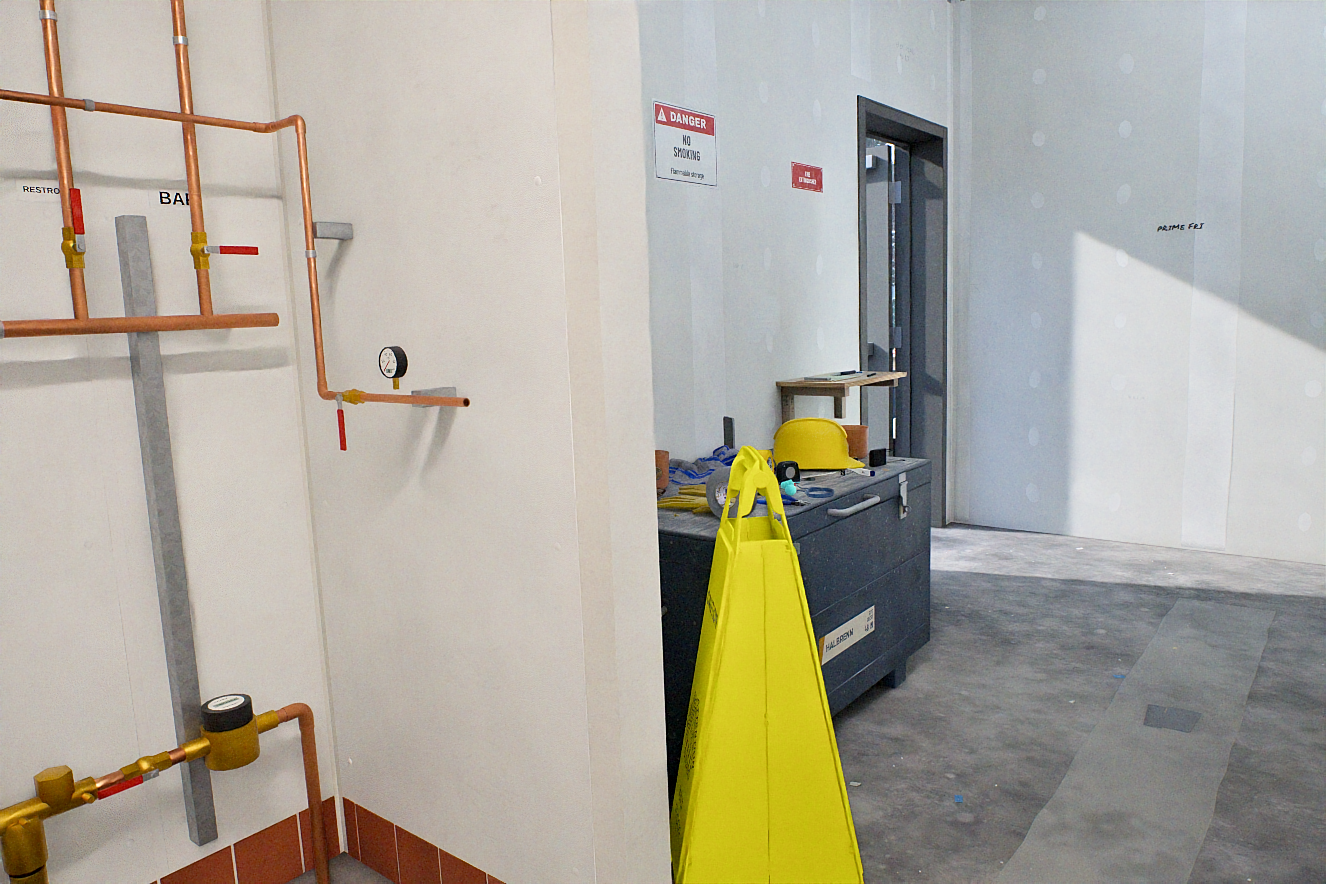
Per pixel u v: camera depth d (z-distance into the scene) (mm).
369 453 1836
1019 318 4742
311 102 1802
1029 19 4512
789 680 1741
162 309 1739
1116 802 2211
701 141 3069
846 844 1780
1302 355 3999
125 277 1664
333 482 1934
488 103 1492
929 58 4529
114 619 1702
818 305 3774
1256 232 4044
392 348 1581
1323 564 4051
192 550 1811
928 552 3029
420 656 1821
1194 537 4366
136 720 1740
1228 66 4022
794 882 1800
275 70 1873
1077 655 3140
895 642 2857
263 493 1923
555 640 1565
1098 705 2747
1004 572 4135
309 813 1973
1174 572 4030
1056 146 4517
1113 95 4327
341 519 1934
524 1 1413
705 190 3106
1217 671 2953
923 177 4785
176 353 1765
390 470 1799
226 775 1891
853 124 3928
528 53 1422
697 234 3085
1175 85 4161
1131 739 2525
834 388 3427
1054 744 2518
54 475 1609
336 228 1741
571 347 1453
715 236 3168
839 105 3820
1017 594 3819
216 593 1854
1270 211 4001
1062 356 4635
